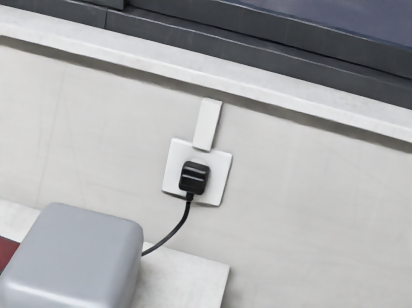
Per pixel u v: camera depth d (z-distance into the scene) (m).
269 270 0.870
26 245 0.630
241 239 0.854
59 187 0.872
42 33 0.743
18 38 0.752
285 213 0.821
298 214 0.817
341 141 0.756
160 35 0.789
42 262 0.610
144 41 0.785
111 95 0.787
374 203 0.788
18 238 0.828
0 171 0.880
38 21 0.775
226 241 0.860
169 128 0.794
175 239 0.876
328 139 0.758
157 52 0.758
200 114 0.758
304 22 0.779
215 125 0.761
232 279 0.891
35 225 0.665
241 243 0.857
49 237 0.647
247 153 0.789
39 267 0.603
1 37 0.777
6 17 0.766
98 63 0.769
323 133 0.756
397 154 0.750
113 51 0.736
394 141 0.743
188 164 0.785
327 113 0.721
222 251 0.870
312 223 0.820
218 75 0.731
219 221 0.847
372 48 0.777
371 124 0.717
